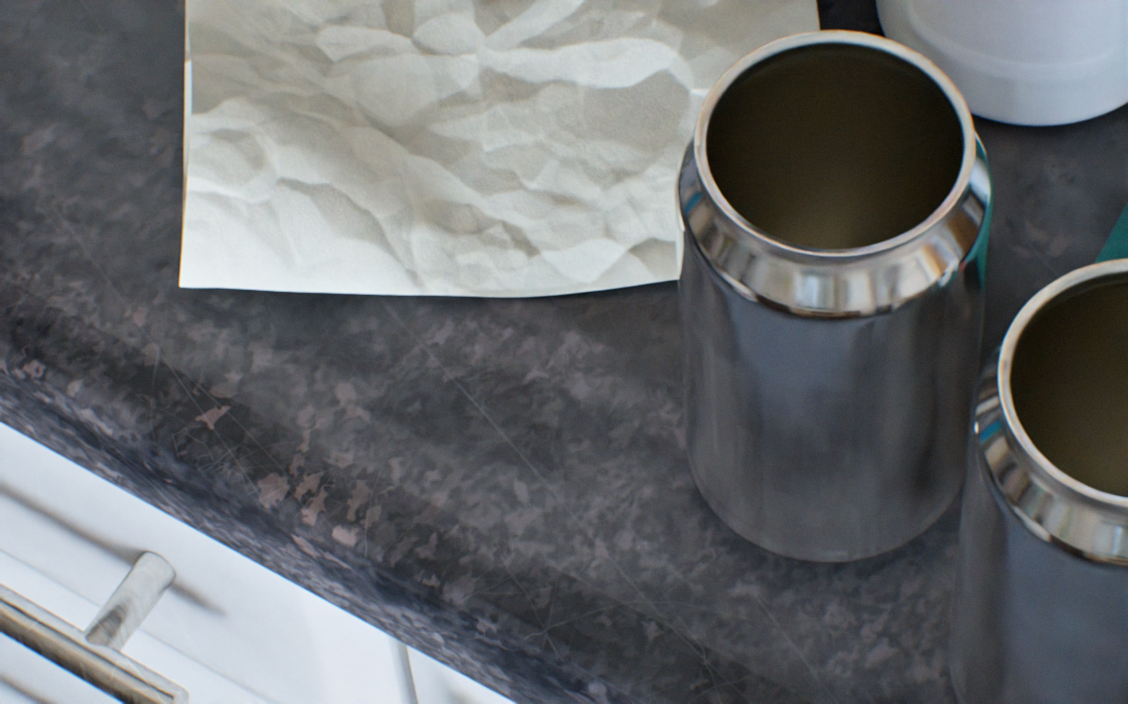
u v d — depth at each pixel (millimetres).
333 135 812
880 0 819
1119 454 714
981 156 676
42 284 808
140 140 831
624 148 814
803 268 657
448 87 831
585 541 759
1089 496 621
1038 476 627
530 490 768
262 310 800
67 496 902
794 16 831
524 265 800
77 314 803
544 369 786
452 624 760
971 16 781
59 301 805
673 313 792
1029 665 671
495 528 763
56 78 844
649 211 803
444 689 856
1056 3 768
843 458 704
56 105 839
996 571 655
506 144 820
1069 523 625
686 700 735
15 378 799
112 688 877
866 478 712
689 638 744
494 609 752
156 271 808
